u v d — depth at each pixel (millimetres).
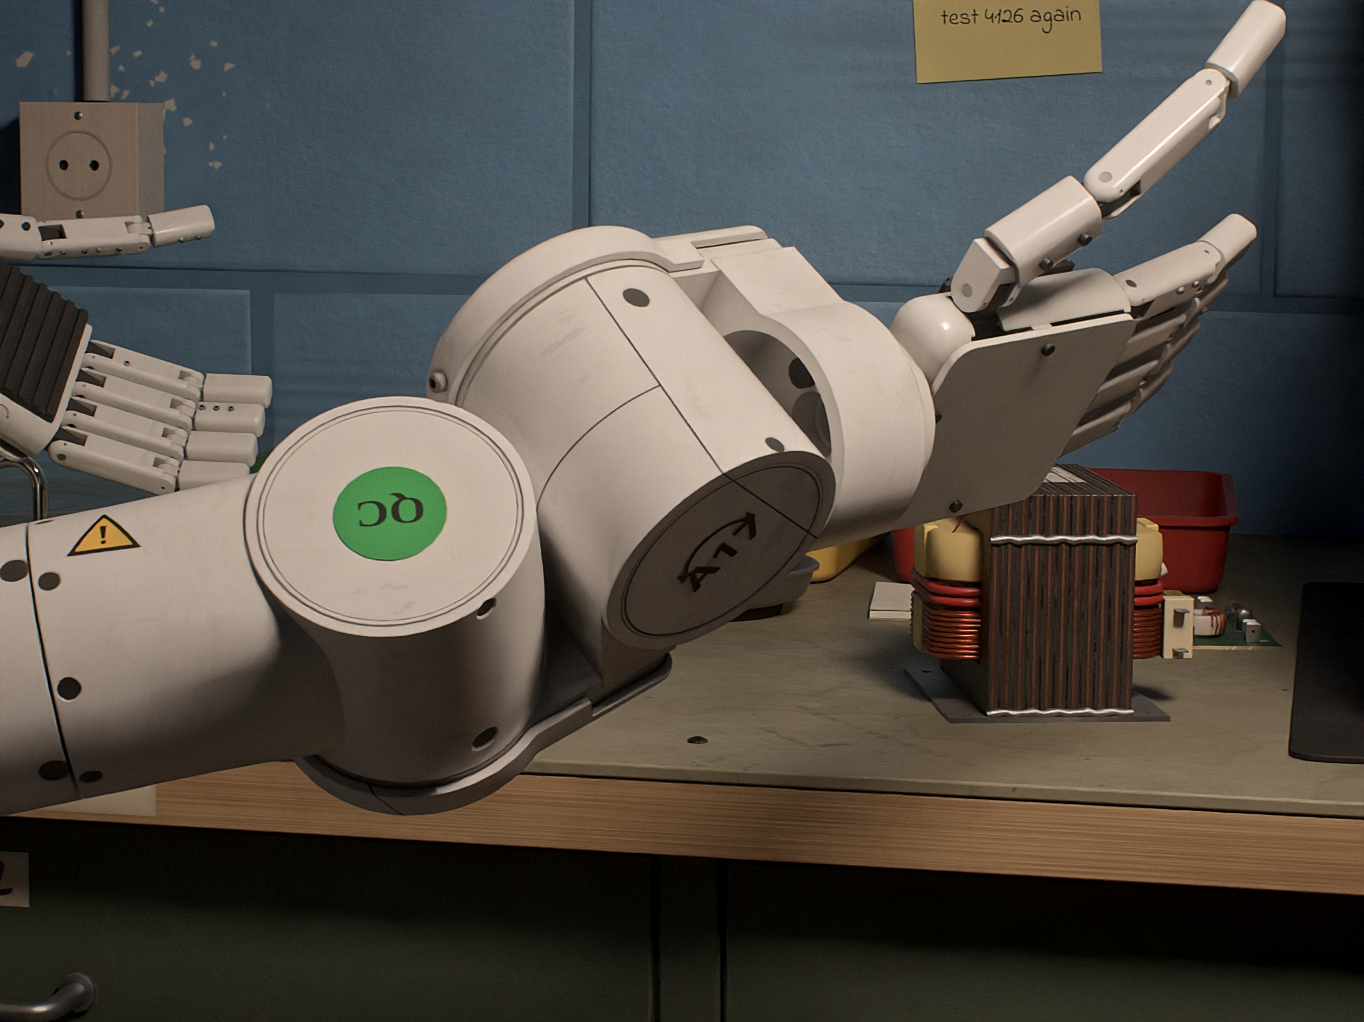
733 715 1245
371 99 1866
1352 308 1767
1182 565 1558
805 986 1183
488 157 1856
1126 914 1155
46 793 828
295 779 1181
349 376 1890
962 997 1172
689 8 1820
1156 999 1157
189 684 816
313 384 1895
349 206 1876
